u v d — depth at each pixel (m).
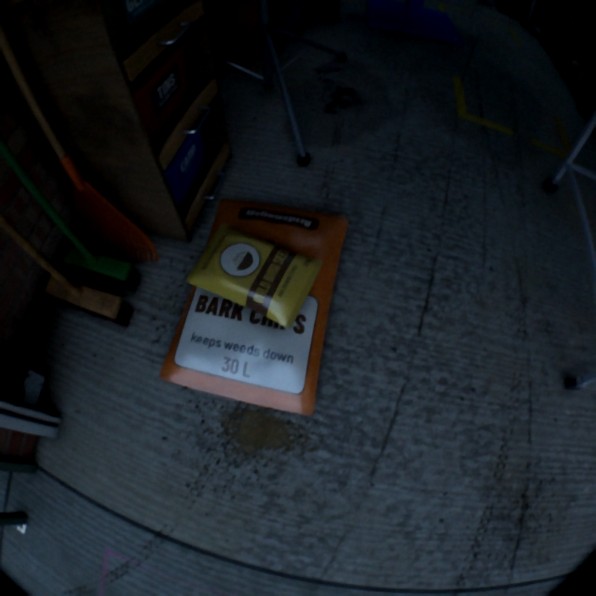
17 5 0.400
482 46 1.867
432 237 1.166
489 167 1.317
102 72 0.586
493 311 1.045
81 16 0.452
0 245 0.813
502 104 1.538
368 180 1.275
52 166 0.945
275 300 0.873
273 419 0.932
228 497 0.838
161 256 1.157
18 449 0.778
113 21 0.545
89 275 1.098
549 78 1.762
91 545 0.744
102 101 0.665
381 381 0.969
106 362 1.003
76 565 0.702
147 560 0.740
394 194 1.246
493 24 2.131
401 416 0.923
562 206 1.236
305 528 0.797
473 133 1.410
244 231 1.051
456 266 1.117
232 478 0.862
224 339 0.916
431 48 1.778
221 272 0.900
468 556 0.716
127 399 0.955
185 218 1.109
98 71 0.584
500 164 1.328
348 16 1.965
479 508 0.782
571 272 1.097
